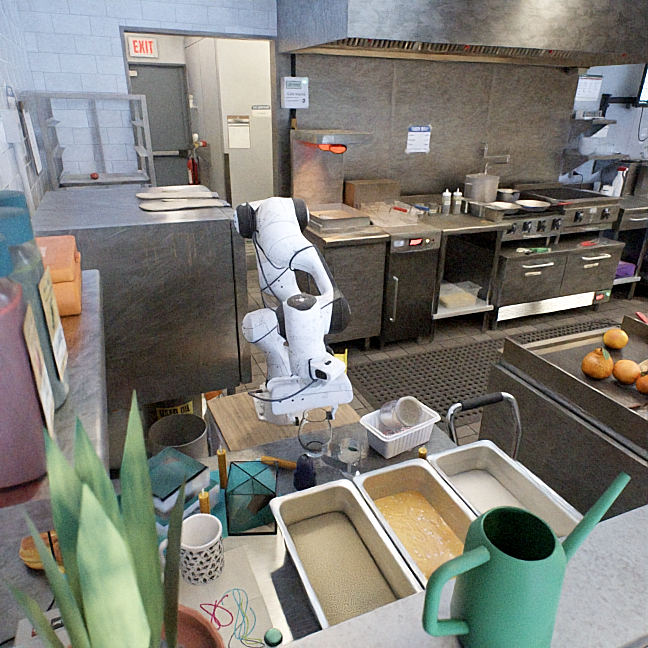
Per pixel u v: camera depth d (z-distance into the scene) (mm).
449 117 4204
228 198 5387
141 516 391
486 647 558
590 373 1667
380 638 596
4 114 1837
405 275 3555
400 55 3714
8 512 417
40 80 3060
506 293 4009
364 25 2552
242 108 5101
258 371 3505
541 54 4154
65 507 359
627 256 4927
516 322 4358
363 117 3919
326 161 3742
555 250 4067
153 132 6690
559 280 4184
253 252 5503
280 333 1189
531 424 1739
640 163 4815
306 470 1077
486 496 1083
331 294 1237
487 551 533
